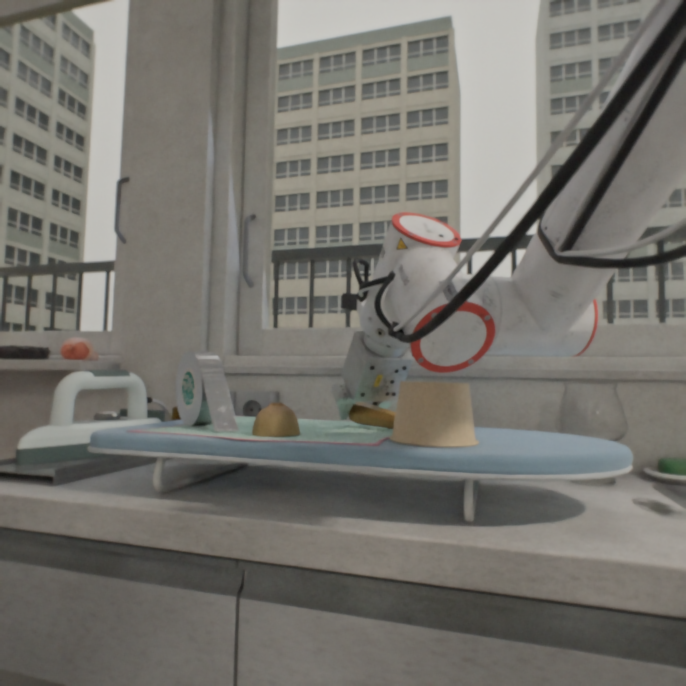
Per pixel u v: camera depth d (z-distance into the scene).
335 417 0.958
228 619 0.507
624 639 0.416
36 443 0.667
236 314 1.125
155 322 1.091
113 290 1.228
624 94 0.212
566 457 0.472
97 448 0.588
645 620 0.403
